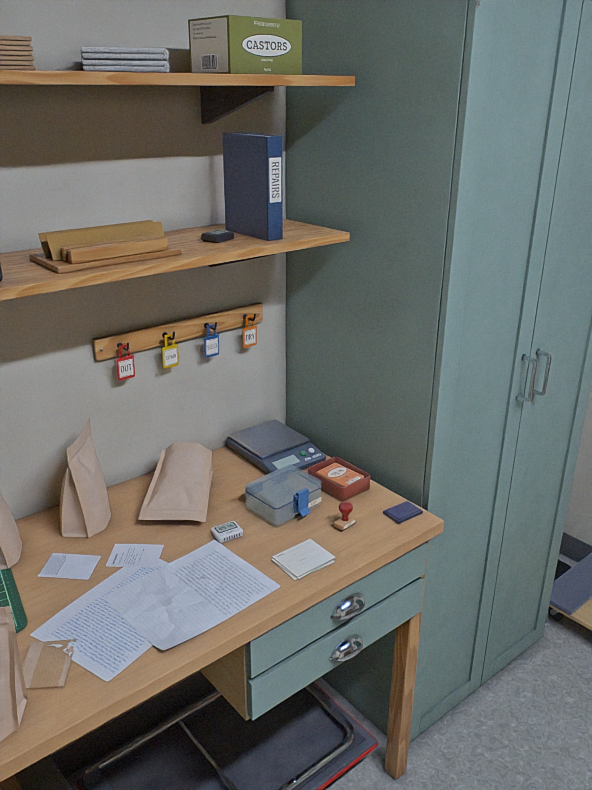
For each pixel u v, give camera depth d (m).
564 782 1.969
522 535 2.123
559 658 2.397
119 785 1.825
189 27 1.399
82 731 1.122
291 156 1.773
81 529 1.564
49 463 1.640
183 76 1.252
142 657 1.236
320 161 1.697
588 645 2.453
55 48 1.364
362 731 1.983
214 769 1.868
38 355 1.539
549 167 1.591
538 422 1.960
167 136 1.570
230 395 1.926
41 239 1.315
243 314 1.846
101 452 1.721
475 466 1.817
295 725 1.998
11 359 1.504
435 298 1.529
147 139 1.542
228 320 1.821
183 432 1.863
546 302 1.769
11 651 1.050
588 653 2.418
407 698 1.858
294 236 1.585
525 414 1.882
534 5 1.396
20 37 1.084
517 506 2.024
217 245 1.492
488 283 1.596
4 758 1.050
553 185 1.624
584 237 1.802
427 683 2.032
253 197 1.536
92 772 1.810
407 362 1.643
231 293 1.819
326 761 1.852
